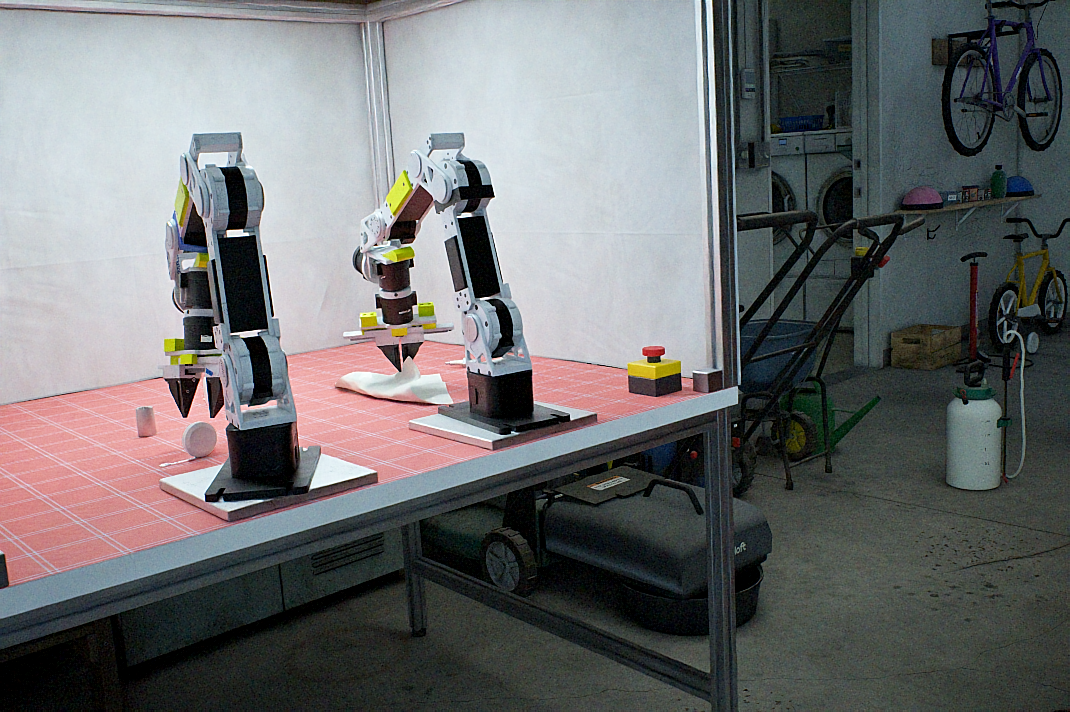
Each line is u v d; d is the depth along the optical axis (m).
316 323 2.552
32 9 2.077
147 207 2.264
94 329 2.213
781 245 7.384
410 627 2.798
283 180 2.462
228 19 2.343
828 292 7.124
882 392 5.279
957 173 6.288
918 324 6.115
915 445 4.306
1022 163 6.830
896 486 3.798
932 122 6.025
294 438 1.422
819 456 3.964
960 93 5.722
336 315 2.592
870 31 5.578
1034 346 5.996
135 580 1.214
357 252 1.968
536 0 2.138
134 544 1.226
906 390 5.292
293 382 2.169
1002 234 6.785
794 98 7.972
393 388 1.933
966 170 6.364
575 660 2.605
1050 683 2.354
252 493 1.328
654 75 1.932
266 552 1.329
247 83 2.385
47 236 2.139
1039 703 2.273
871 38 5.580
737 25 4.677
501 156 2.299
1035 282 6.392
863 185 5.736
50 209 2.137
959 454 3.705
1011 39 6.637
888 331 5.882
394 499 1.428
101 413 1.973
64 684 2.630
